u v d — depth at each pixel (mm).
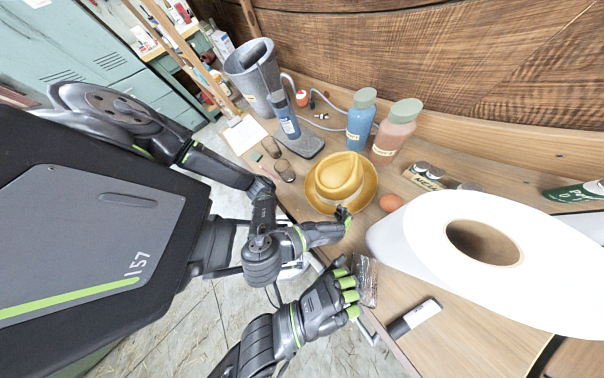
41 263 194
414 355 318
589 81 311
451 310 329
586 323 130
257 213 321
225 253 671
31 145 201
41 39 1668
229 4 867
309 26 560
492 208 163
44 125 210
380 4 392
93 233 219
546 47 307
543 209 369
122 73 1920
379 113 547
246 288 1260
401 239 180
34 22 1630
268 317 276
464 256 151
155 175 284
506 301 137
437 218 168
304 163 601
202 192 367
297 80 784
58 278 200
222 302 1268
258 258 200
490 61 340
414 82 433
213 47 1003
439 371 307
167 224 287
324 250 432
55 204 203
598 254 141
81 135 228
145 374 1231
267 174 630
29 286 189
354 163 415
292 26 618
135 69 1947
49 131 211
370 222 432
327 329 247
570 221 246
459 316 324
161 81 2092
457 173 434
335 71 593
